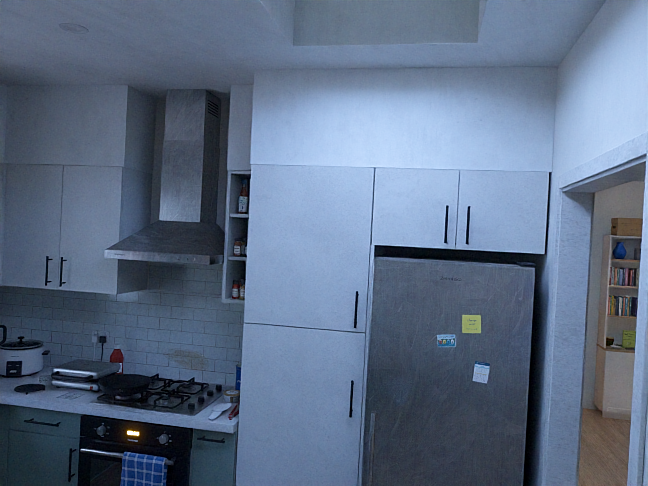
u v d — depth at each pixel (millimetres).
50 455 2801
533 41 2056
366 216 2475
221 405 2815
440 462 2296
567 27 1909
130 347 3342
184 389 3045
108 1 1888
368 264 2474
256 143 2592
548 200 2372
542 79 2338
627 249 6047
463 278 2275
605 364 5817
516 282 2233
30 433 2824
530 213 2336
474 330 2265
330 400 2511
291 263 2546
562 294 2120
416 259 2376
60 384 2979
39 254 3095
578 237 2108
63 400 2797
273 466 2566
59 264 3070
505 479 2244
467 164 2401
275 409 2563
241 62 2497
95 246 3025
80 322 3409
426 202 2422
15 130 3140
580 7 1744
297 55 2358
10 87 3145
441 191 2409
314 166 2522
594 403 6103
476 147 2393
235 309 3207
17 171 3122
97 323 3386
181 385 3017
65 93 3075
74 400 2806
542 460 2156
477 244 2380
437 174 2413
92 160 3043
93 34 2226
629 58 1450
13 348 3141
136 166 3130
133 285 3167
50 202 3080
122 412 2680
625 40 1489
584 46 1913
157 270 3305
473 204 2383
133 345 3338
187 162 3017
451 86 2413
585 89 1869
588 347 6163
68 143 3072
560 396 2123
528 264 2231
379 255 2577
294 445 2546
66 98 3074
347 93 2505
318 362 2522
